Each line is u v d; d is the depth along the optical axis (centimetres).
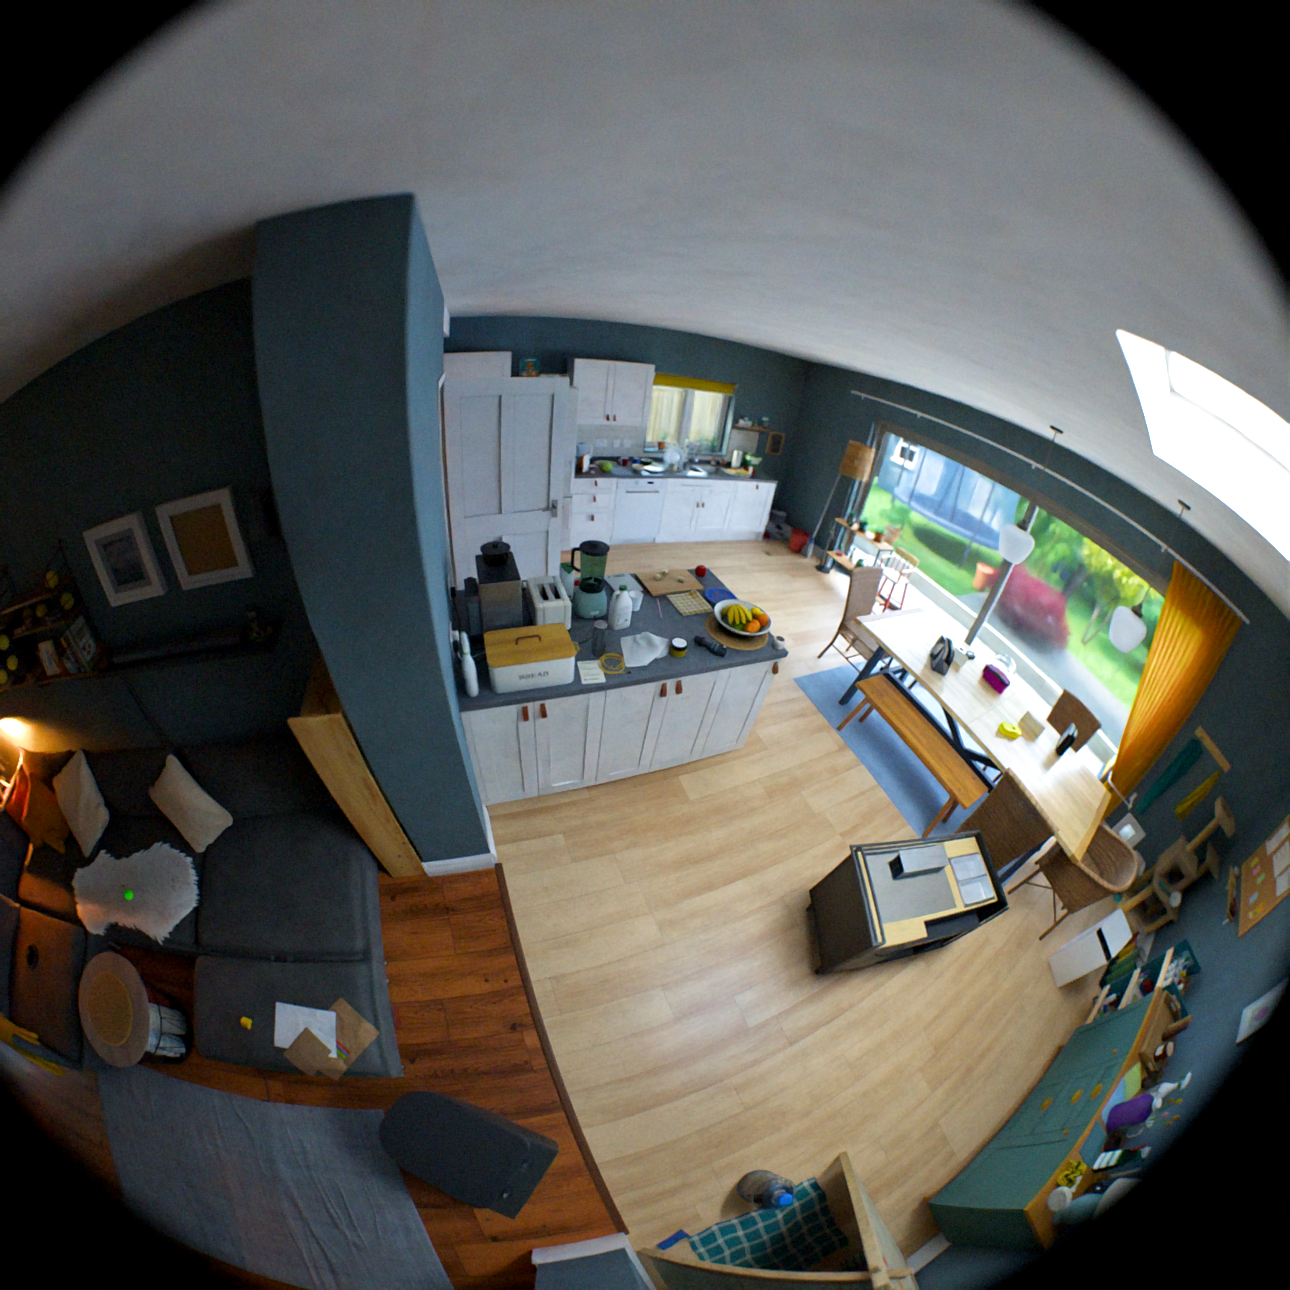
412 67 13.4
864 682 280.0
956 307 68.8
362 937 130.5
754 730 298.1
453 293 193.3
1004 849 160.1
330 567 91.7
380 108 19.4
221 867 129.3
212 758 141.3
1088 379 57.8
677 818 237.4
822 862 214.1
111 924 77.7
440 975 150.4
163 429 84.3
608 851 217.2
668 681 205.9
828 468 511.2
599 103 25.2
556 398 279.4
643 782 256.6
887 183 29.7
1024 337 61.7
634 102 24.7
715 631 230.6
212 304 69.9
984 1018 115.4
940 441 344.9
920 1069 103.6
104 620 104.0
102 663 100.7
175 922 97.7
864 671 301.9
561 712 196.3
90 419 63.6
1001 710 221.0
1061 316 38.3
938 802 245.4
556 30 11.2
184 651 118.0
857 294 96.2
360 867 156.4
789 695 330.9
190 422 88.7
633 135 33.3
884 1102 94.0
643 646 211.9
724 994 154.7
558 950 170.0
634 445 502.7
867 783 261.7
